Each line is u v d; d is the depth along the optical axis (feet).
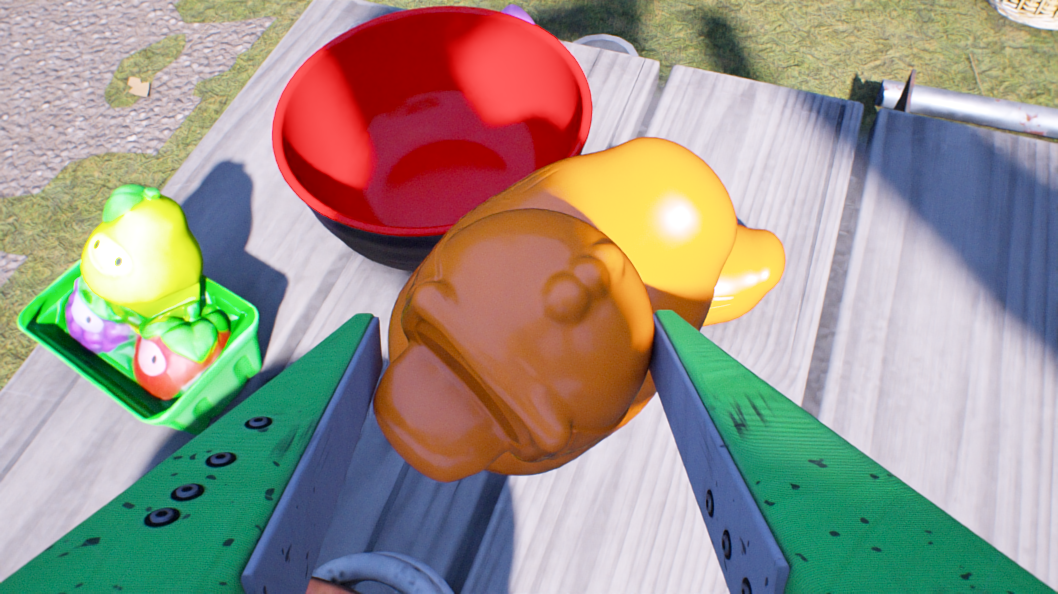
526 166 1.693
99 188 4.167
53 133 4.411
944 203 1.635
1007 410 1.384
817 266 1.564
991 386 1.410
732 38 4.581
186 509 0.307
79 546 0.284
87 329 1.378
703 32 4.621
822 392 1.430
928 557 0.277
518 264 0.471
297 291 1.592
